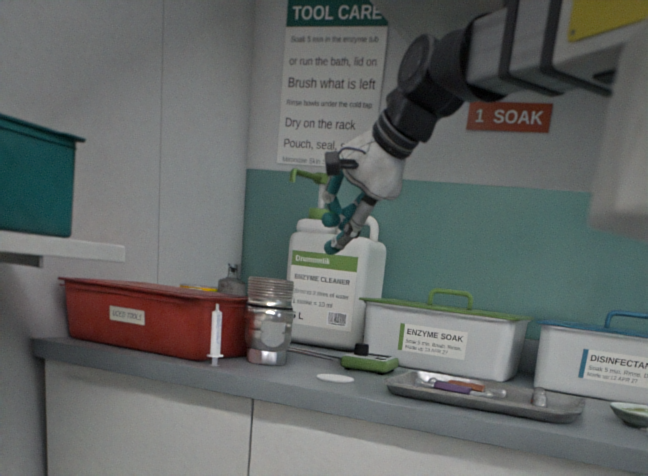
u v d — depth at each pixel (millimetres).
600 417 974
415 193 1433
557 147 1318
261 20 1469
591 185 1313
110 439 1095
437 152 1401
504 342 1187
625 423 943
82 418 1106
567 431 839
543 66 588
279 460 989
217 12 1356
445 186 1407
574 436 813
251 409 987
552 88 665
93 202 1162
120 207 1222
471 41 694
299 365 1133
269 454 993
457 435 862
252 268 1611
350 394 915
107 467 1111
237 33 1428
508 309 1419
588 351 1140
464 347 1211
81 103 1096
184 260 1422
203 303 1012
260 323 1060
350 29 1403
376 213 1473
